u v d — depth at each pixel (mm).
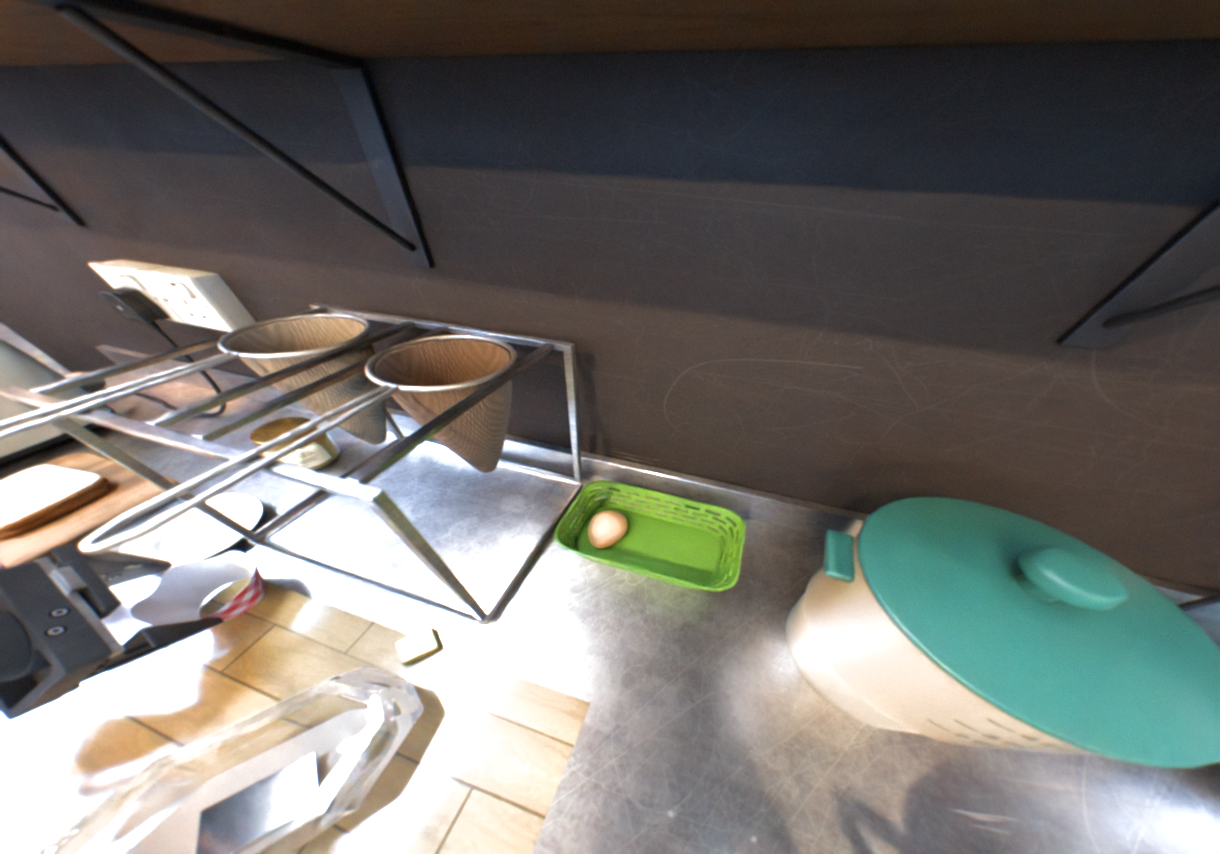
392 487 499
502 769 275
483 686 317
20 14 185
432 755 280
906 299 256
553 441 509
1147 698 172
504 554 421
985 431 311
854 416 338
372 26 180
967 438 321
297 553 413
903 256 239
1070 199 199
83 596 255
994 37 160
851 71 188
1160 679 178
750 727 302
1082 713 167
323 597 377
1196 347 229
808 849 249
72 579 252
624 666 335
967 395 293
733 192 240
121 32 208
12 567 242
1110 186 191
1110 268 214
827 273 259
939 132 195
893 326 272
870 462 372
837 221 235
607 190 261
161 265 477
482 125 254
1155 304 214
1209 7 125
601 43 191
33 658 227
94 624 245
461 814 255
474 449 342
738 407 370
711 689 323
